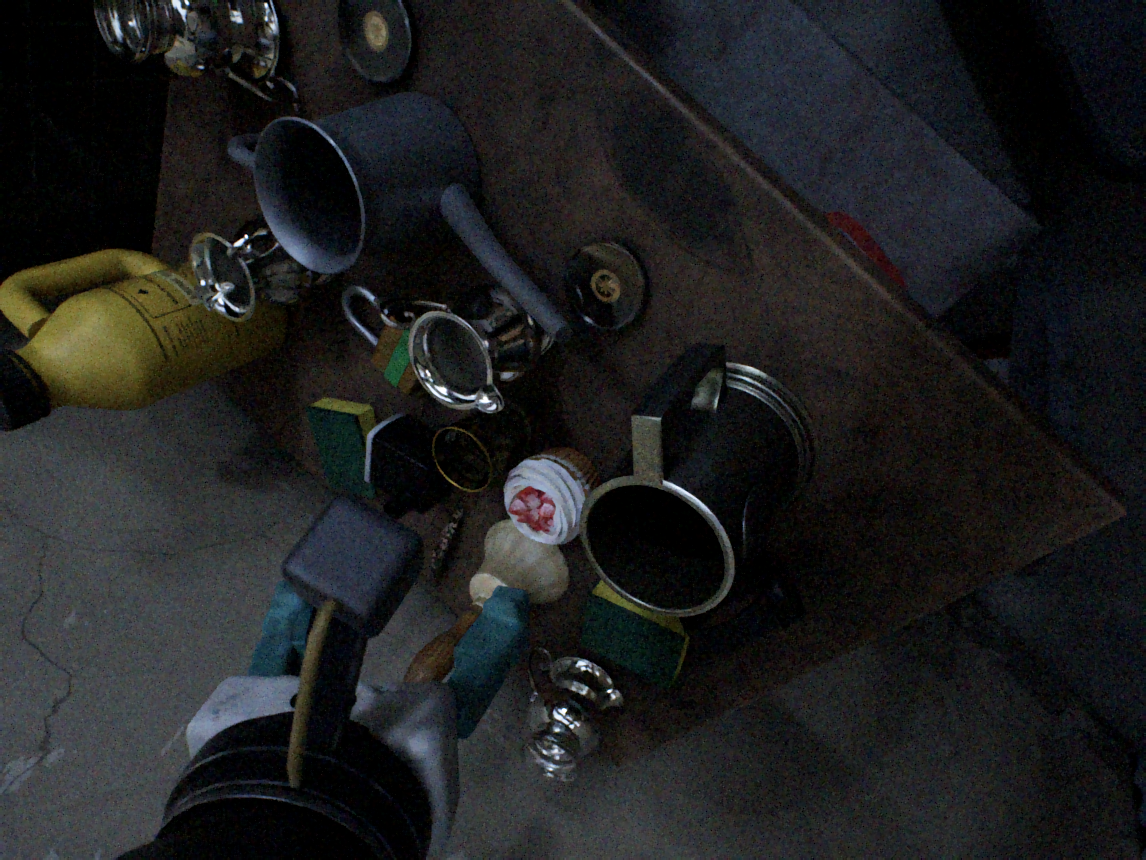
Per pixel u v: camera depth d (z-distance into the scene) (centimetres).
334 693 17.2
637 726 62.5
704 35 83.7
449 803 21.1
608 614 53.7
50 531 57.2
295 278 49.1
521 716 68.7
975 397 35.6
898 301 35.4
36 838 46.5
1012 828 95.2
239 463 68.9
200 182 56.2
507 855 60.7
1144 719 119.7
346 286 52.0
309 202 42.2
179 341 50.6
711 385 38.5
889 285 36.1
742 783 77.2
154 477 64.0
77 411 63.9
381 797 17.8
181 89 52.4
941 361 35.6
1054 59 67.3
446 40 40.3
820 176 84.9
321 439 61.0
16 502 57.2
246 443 70.5
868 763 88.5
